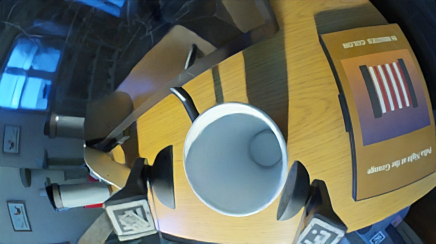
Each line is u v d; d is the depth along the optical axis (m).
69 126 0.153
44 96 0.079
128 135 0.252
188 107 0.170
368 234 0.270
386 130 0.085
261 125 0.141
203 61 0.128
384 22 0.079
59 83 0.079
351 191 0.110
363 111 0.102
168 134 0.263
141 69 0.112
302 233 0.050
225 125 0.121
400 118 0.074
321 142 0.136
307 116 0.147
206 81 0.225
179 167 0.242
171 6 0.066
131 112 0.183
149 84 0.137
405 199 0.061
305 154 0.145
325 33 0.123
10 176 0.411
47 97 0.083
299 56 0.153
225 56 0.127
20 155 0.155
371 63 0.094
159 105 0.285
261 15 0.086
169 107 0.267
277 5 0.167
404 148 0.069
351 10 0.107
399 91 0.074
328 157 0.130
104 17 0.055
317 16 0.136
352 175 0.110
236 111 0.097
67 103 0.108
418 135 0.056
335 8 0.120
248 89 0.187
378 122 0.091
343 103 0.116
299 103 0.152
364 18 0.097
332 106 0.131
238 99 0.194
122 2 0.052
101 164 0.234
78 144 0.234
